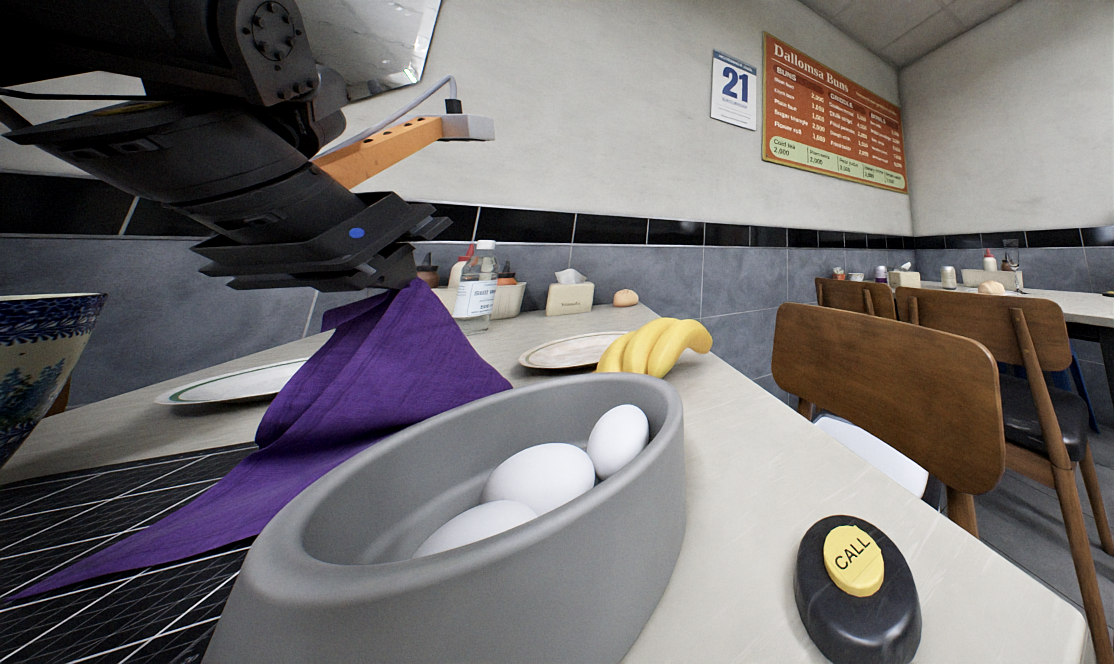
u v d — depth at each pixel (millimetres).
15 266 508
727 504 201
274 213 187
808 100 1871
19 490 211
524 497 151
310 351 524
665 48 1331
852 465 238
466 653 95
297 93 190
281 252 194
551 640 106
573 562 115
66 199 540
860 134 2175
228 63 156
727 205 1402
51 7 122
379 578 94
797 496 207
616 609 123
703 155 1365
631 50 1235
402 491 166
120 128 143
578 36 1118
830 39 2150
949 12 2087
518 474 157
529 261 923
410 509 170
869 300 1154
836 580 140
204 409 327
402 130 263
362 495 148
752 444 264
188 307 592
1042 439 733
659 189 1215
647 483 146
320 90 208
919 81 2548
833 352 574
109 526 182
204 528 174
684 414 314
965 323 861
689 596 147
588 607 116
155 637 129
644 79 1249
